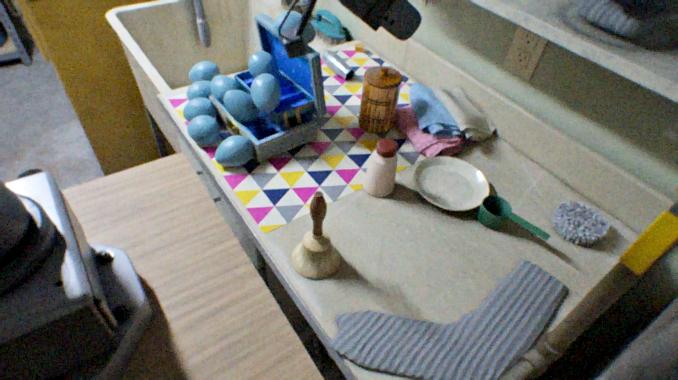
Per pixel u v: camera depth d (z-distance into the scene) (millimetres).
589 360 1033
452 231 774
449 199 820
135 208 718
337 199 809
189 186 762
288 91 909
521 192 857
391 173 786
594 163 815
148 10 1428
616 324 933
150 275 631
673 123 698
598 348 997
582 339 1026
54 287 417
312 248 660
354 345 603
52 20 1383
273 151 864
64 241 454
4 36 2630
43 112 2353
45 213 449
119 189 746
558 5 658
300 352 566
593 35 590
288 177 842
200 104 890
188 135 913
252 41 1692
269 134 919
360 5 434
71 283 421
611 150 799
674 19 646
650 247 333
